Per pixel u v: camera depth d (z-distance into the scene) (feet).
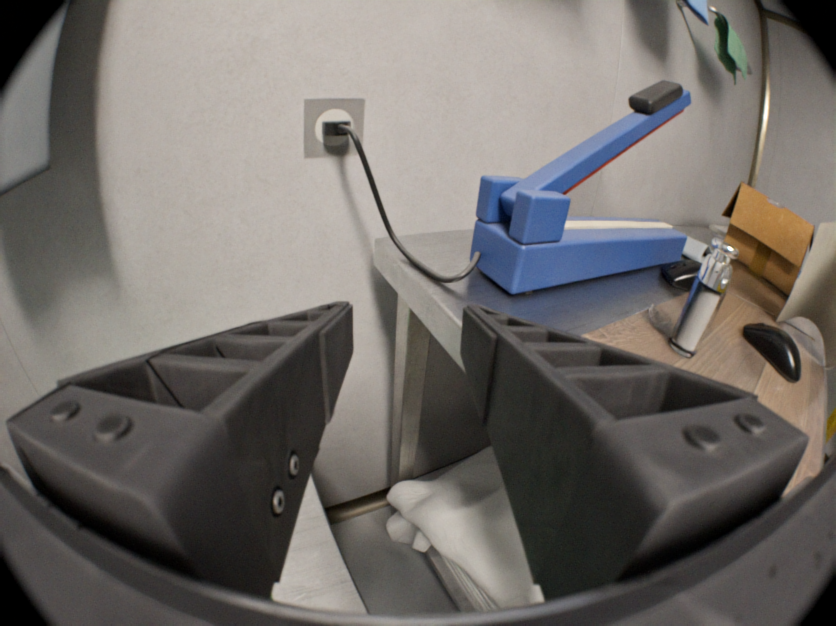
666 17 1.432
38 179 0.610
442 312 1.022
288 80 1.028
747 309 1.307
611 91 1.697
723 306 1.277
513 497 0.166
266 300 1.518
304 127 1.174
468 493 2.033
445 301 1.046
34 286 0.793
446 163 1.556
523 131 1.629
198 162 1.038
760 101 2.954
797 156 2.761
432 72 1.253
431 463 3.138
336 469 2.507
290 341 0.177
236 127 1.041
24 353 0.849
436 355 2.288
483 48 1.260
